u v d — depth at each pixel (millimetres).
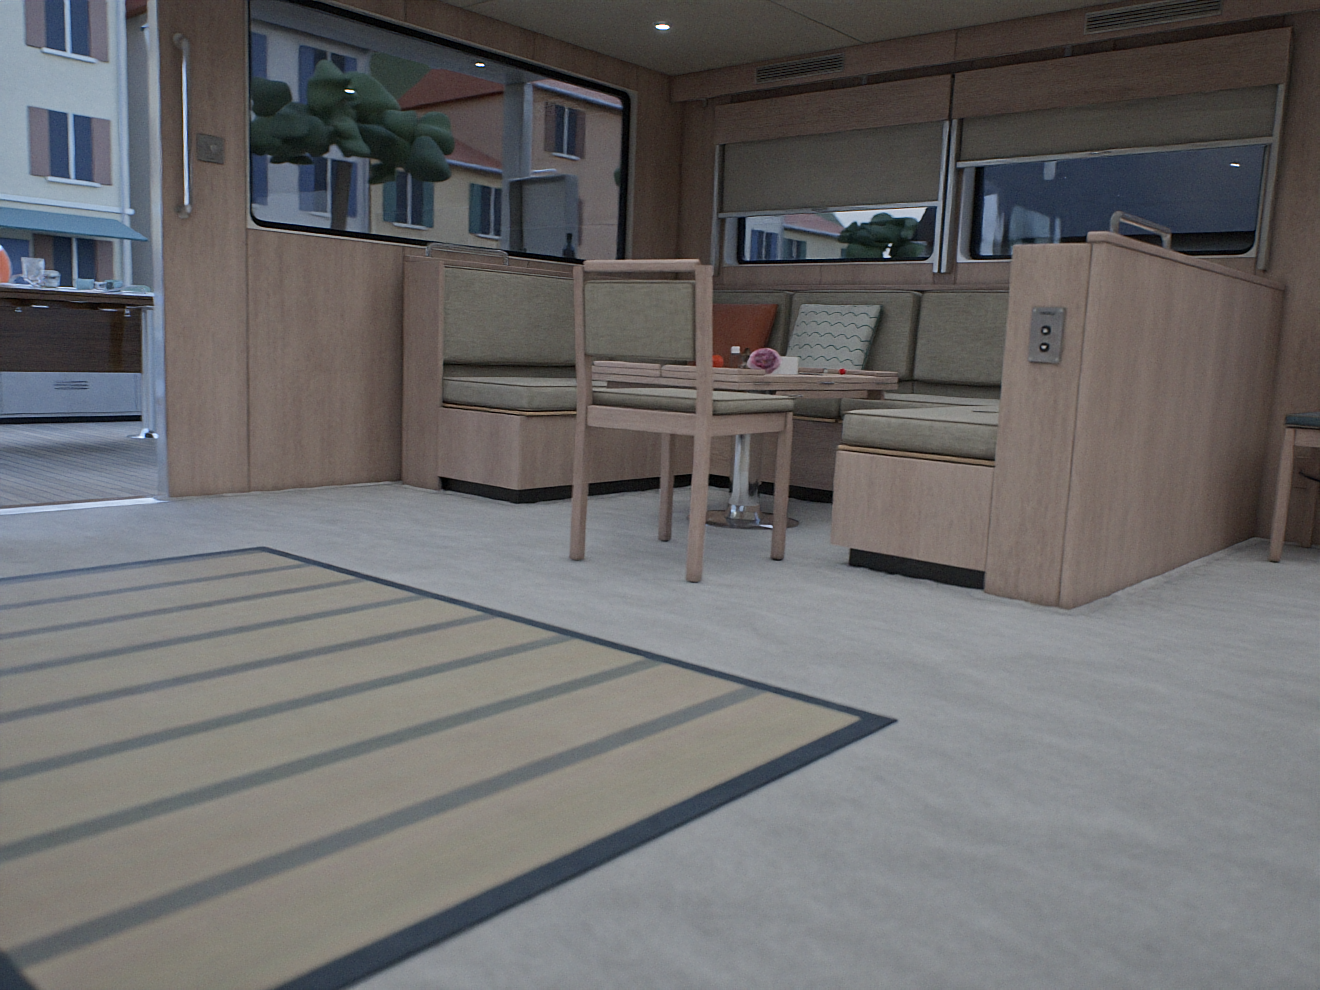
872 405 4173
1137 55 4070
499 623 2334
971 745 1734
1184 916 1222
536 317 4658
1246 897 1272
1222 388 3443
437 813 1392
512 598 2585
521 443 3960
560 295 4758
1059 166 6522
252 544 3098
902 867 1310
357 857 1266
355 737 1641
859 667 2139
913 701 1942
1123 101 4162
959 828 1426
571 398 4099
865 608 2637
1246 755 1741
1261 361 3762
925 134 4698
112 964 1035
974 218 4693
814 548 3414
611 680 1972
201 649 2054
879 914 1198
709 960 1094
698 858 1311
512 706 1810
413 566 2896
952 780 1587
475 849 1299
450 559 3007
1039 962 1116
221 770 1498
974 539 2830
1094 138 4242
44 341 5646
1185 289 3046
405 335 4336
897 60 4653
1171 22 3944
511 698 1850
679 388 3509
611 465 4328
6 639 2065
